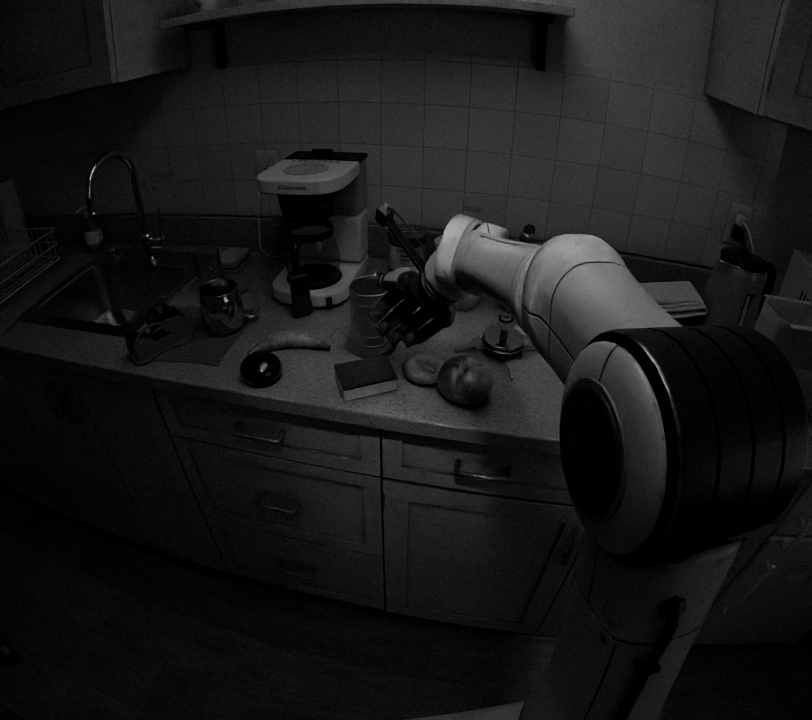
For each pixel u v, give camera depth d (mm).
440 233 1277
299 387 916
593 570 231
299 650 1343
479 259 443
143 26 911
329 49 1075
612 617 212
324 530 1173
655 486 163
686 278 1186
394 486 1001
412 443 928
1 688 1093
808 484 800
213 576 1531
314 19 1033
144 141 1301
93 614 1356
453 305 684
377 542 1144
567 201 1179
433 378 921
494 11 912
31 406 1194
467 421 848
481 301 1173
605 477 186
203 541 1353
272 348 996
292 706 1197
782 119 660
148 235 1329
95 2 769
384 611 1460
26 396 1172
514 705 541
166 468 1164
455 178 1209
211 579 1521
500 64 1019
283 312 1127
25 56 864
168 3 964
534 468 902
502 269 372
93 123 1286
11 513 1636
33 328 1084
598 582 225
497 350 980
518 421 848
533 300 302
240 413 984
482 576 1155
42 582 1417
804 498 819
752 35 665
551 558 1048
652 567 188
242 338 1043
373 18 1011
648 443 166
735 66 748
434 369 941
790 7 553
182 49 1081
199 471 1147
